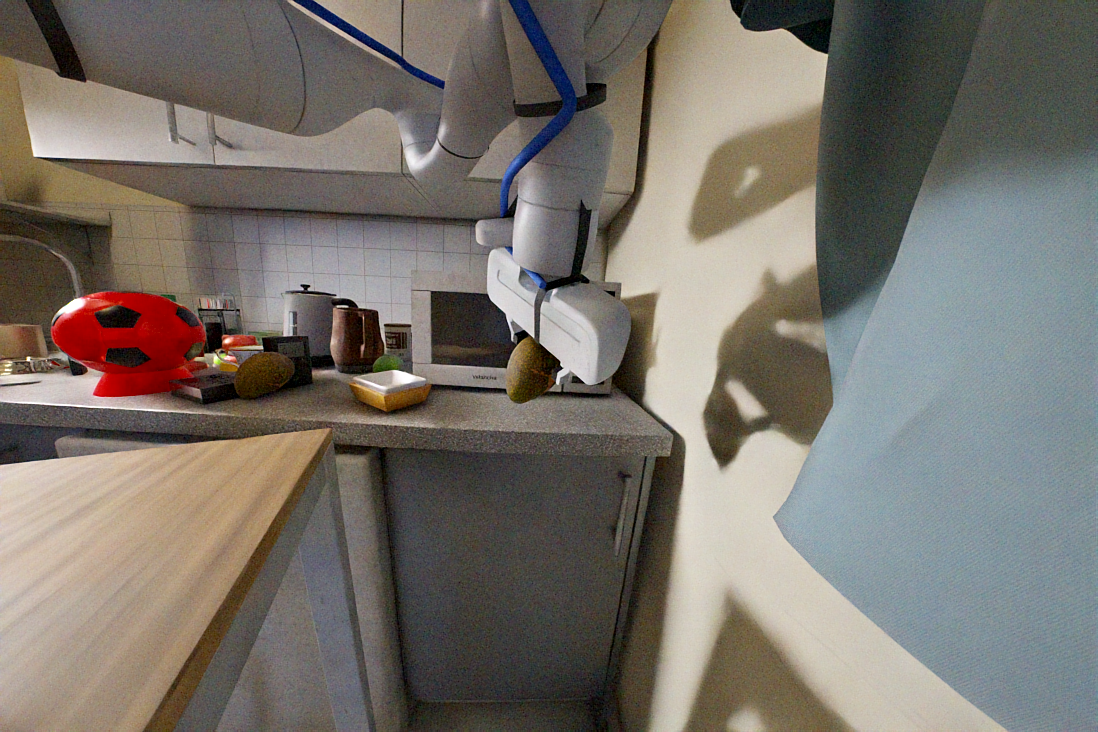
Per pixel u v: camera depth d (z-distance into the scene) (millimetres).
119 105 536
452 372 567
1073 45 60
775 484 257
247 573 134
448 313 552
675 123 489
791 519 118
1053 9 64
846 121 156
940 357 79
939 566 79
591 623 535
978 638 73
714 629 320
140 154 557
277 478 207
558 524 482
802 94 242
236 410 392
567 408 516
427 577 492
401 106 300
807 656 210
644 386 590
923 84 146
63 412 360
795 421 241
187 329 457
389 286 928
